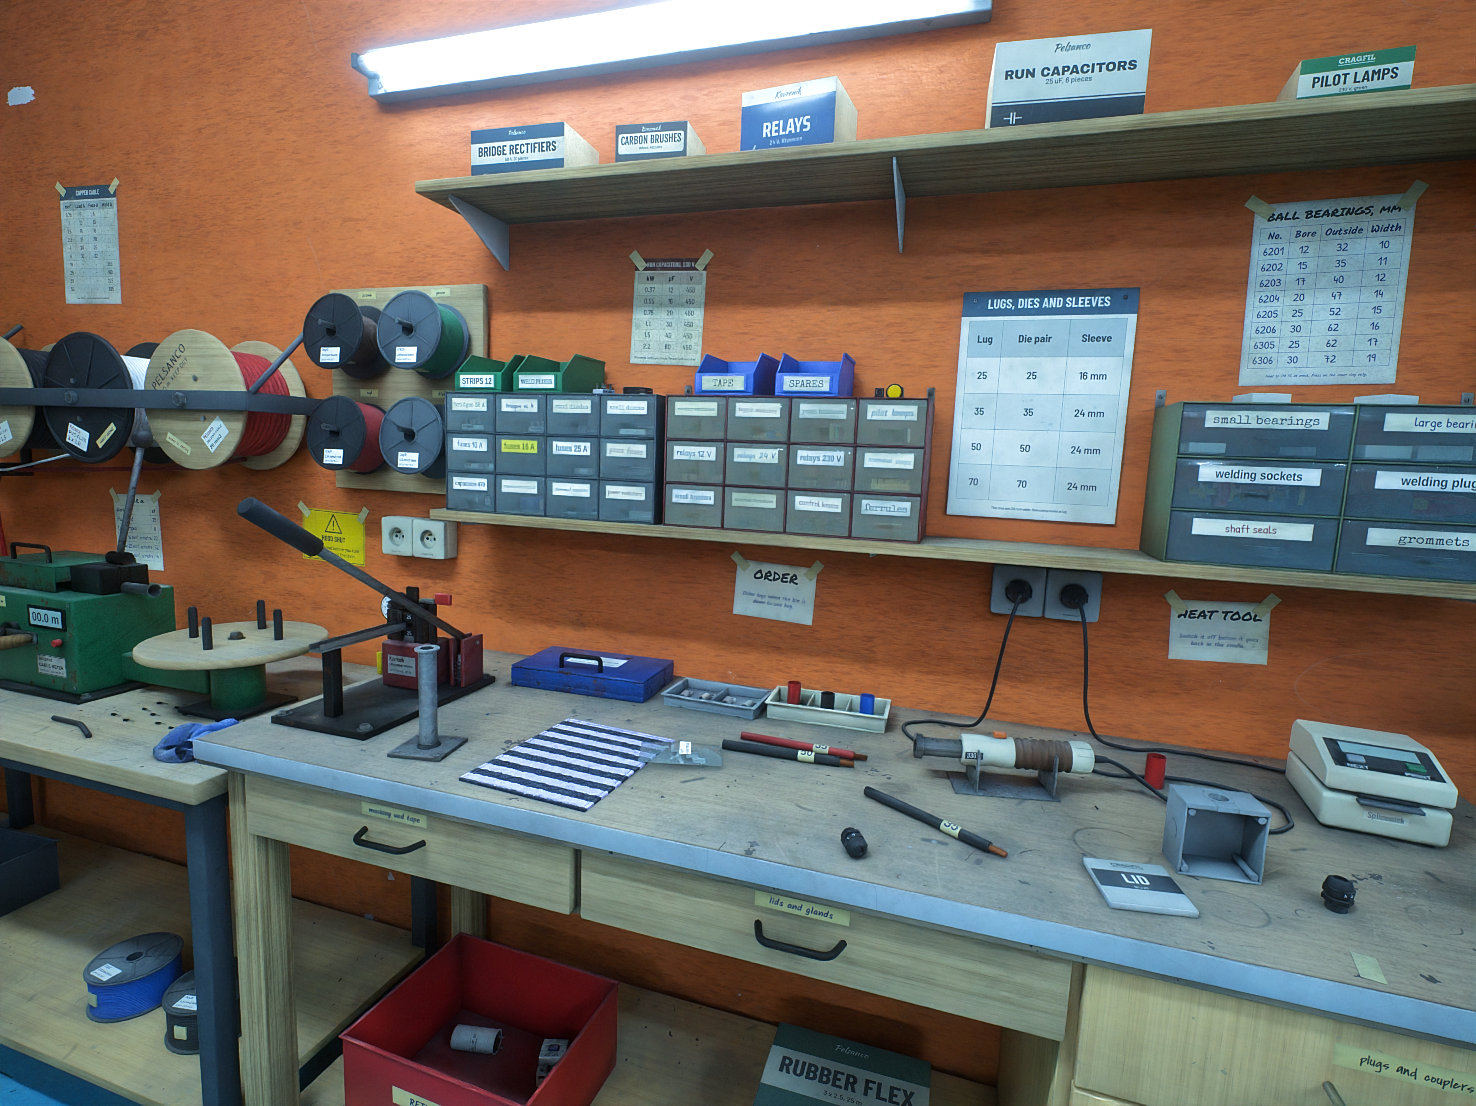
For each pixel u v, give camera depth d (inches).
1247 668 45.86
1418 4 39.78
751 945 33.02
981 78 46.73
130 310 72.15
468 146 58.60
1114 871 31.16
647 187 48.73
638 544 57.92
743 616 55.87
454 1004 56.94
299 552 68.92
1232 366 44.30
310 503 67.83
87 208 72.35
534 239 57.73
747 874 31.85
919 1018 55.15
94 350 63.95
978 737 39.34
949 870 31.31
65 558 60.26
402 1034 51.81
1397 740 38.04
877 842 33.39
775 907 32.42
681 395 48.44
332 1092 50.11
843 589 53.24
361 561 66.67
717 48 50.31
